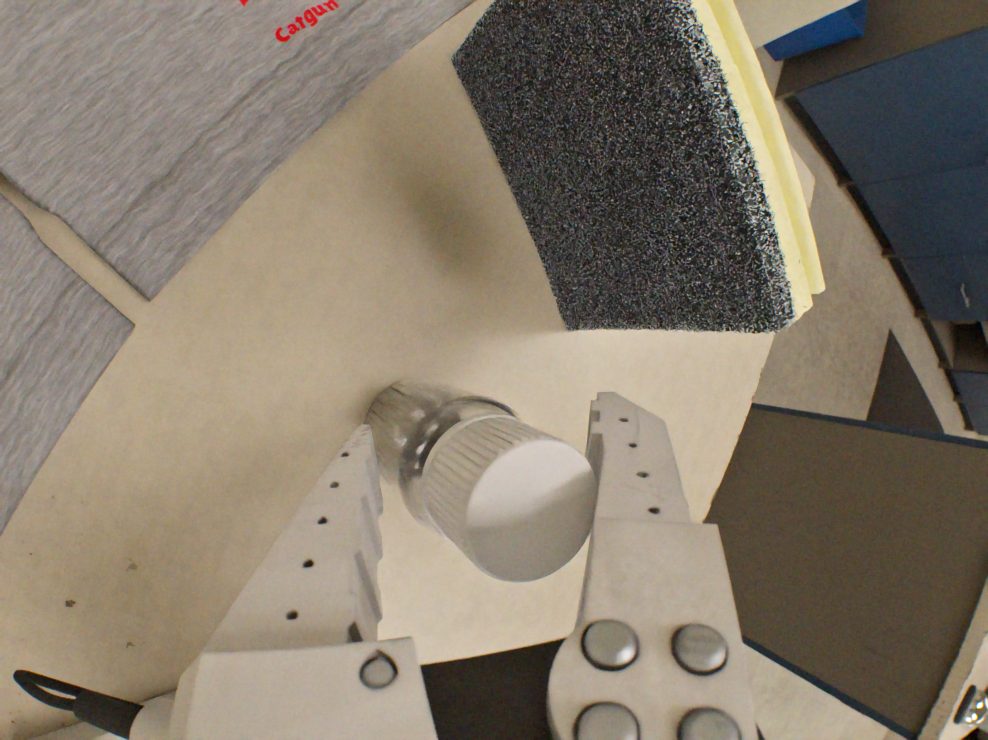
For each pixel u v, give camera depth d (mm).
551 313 178
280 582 66
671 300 126
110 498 123
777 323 98
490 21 124
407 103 148
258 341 138
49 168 102
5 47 90
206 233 125
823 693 2281
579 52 104
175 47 112
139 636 128
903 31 1052
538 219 161
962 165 1228
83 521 120
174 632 133
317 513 81
